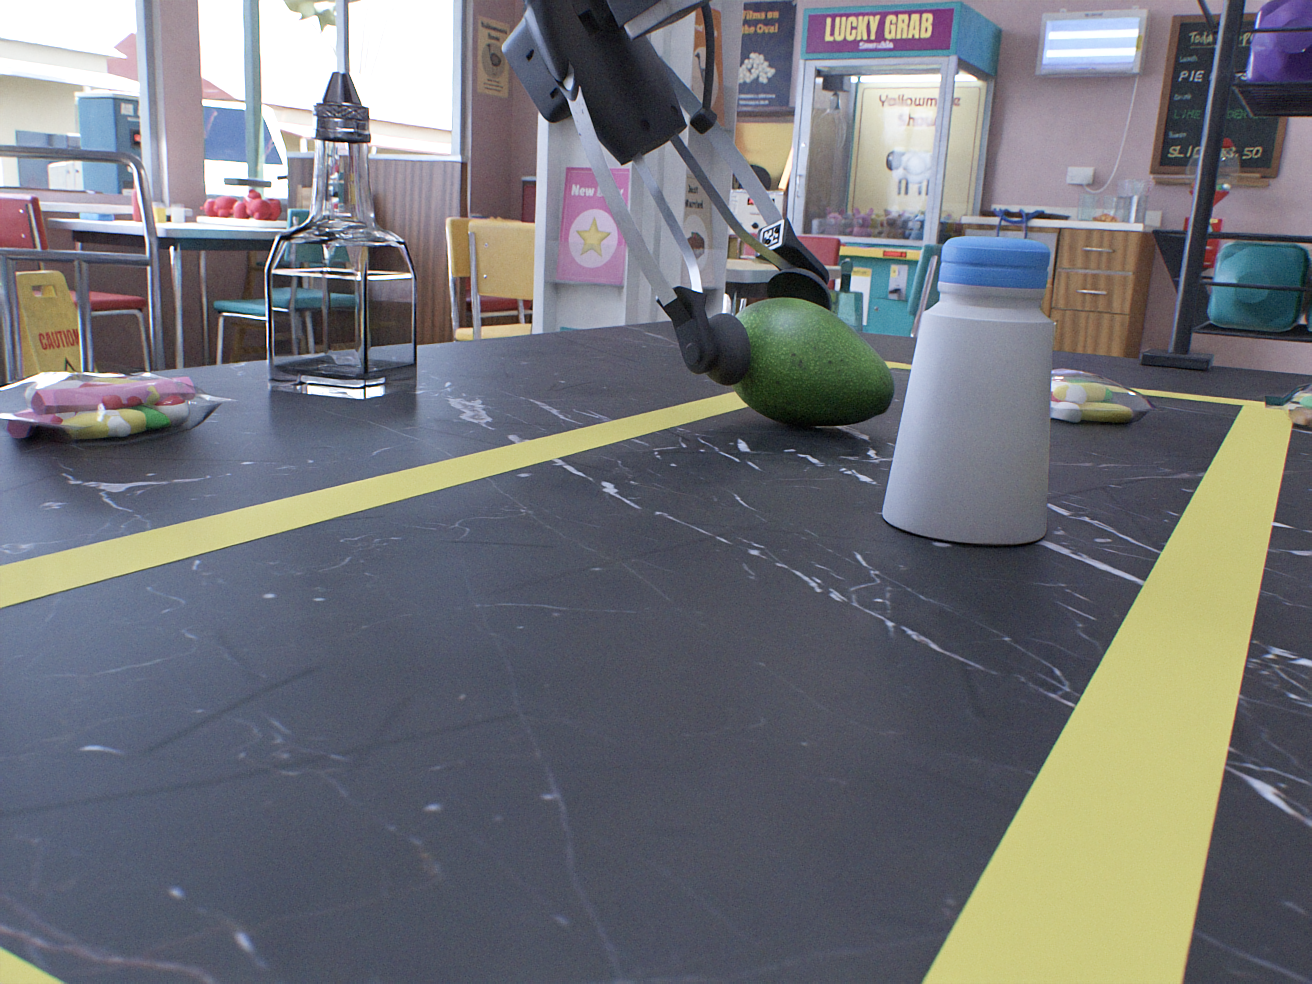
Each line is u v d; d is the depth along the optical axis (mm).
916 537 426
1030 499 420
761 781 232
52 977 162
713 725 256
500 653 292
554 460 528
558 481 486
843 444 606
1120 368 1061
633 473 509
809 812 220
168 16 4961
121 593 321
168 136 5055
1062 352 1188
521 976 168
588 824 212
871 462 562
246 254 5519
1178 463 602
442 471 492
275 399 652
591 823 212
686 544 401
